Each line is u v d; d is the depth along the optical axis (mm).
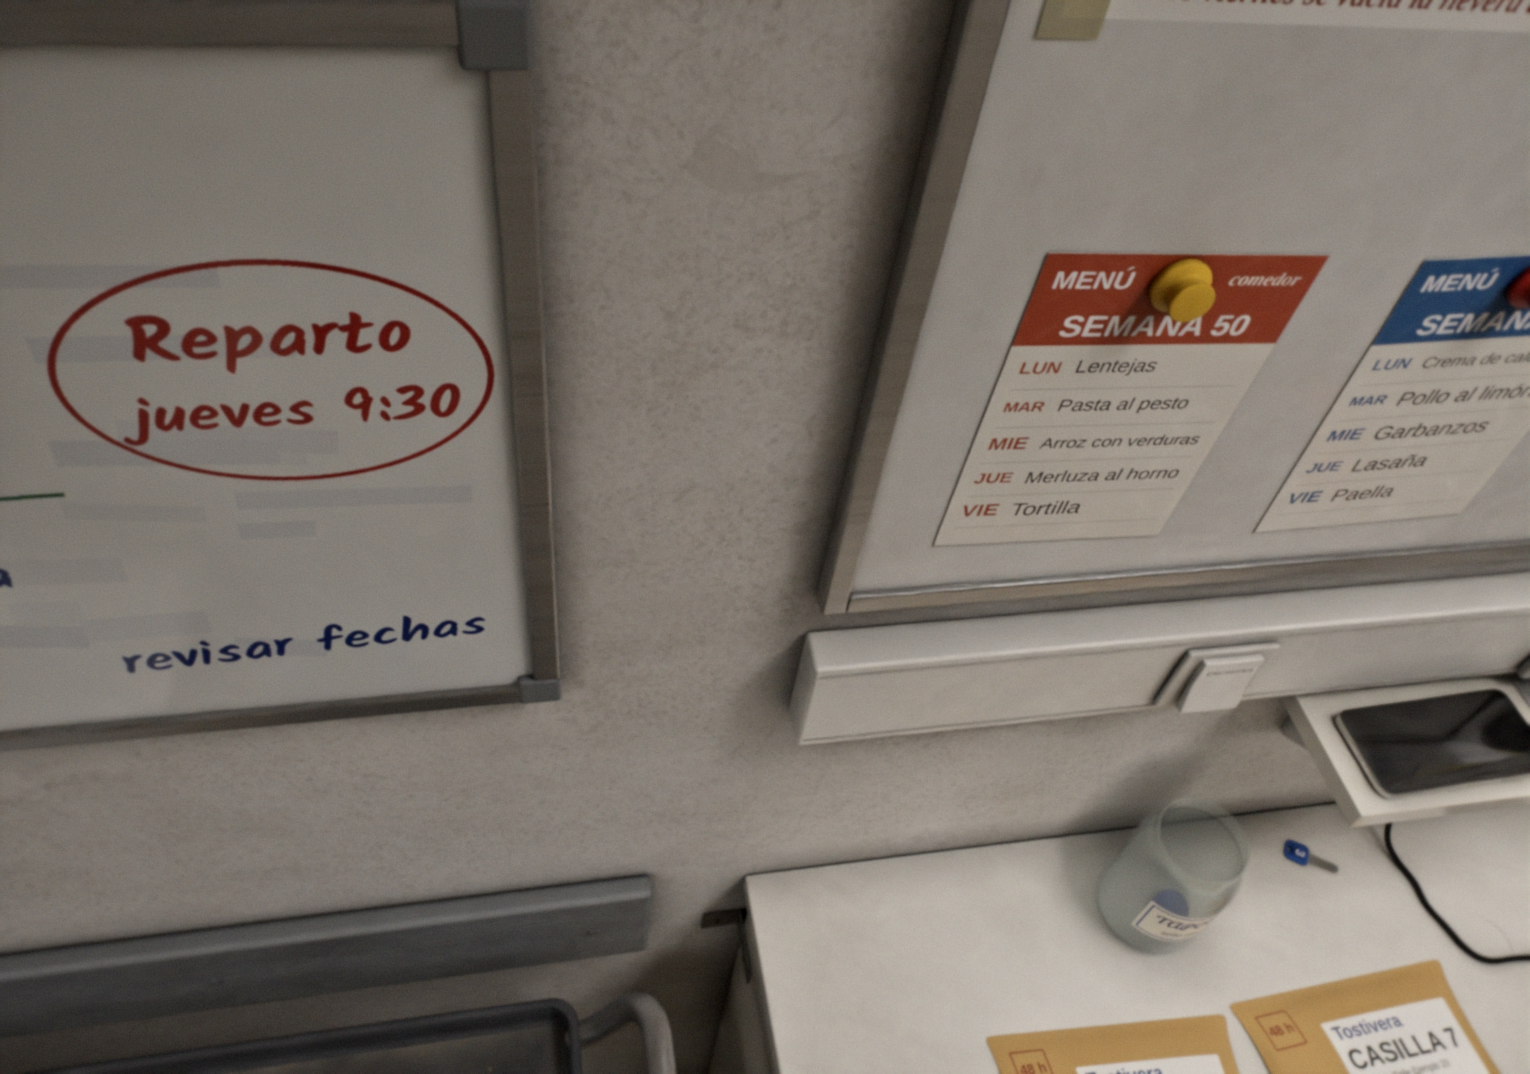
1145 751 988
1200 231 537
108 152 422
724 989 1270
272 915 944
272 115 422
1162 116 485
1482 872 1114
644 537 658
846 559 678
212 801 795
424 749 790
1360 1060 973
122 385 503
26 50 390
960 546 696
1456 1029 1002
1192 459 667
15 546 565
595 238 499
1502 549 796
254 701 697
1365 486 718
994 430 619
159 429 525
